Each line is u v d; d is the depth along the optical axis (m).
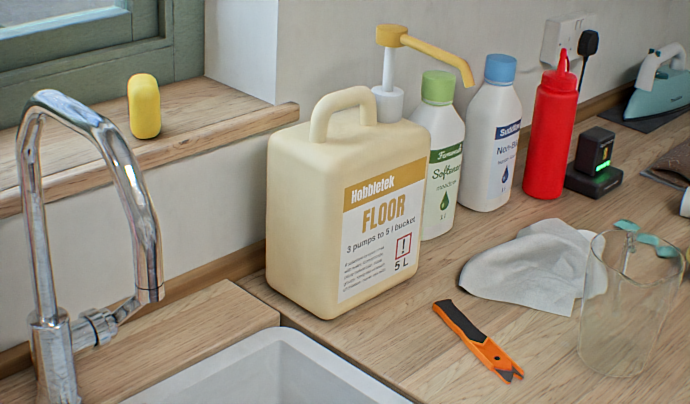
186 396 0.956
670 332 1.105
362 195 1.028
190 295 1.100
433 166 1.230
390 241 1.106
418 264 1.226
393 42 1.046
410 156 1.072
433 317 1.109
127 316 0.886
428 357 1.032
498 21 1.460
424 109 1.221
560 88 1.351
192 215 1.088
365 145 1.026
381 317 1.102
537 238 1.190
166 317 1.052
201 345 1.007
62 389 0.867
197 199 1.085
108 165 0.637
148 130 0.988
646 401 0.974
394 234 1.107
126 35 1.117
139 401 0.923
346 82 1.221
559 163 1.407
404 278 1.166
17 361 0.929
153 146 0.986
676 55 1.892
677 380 1.012
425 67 1.349
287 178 1.039
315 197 1.012
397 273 1.146
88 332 0.879
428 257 1.245
